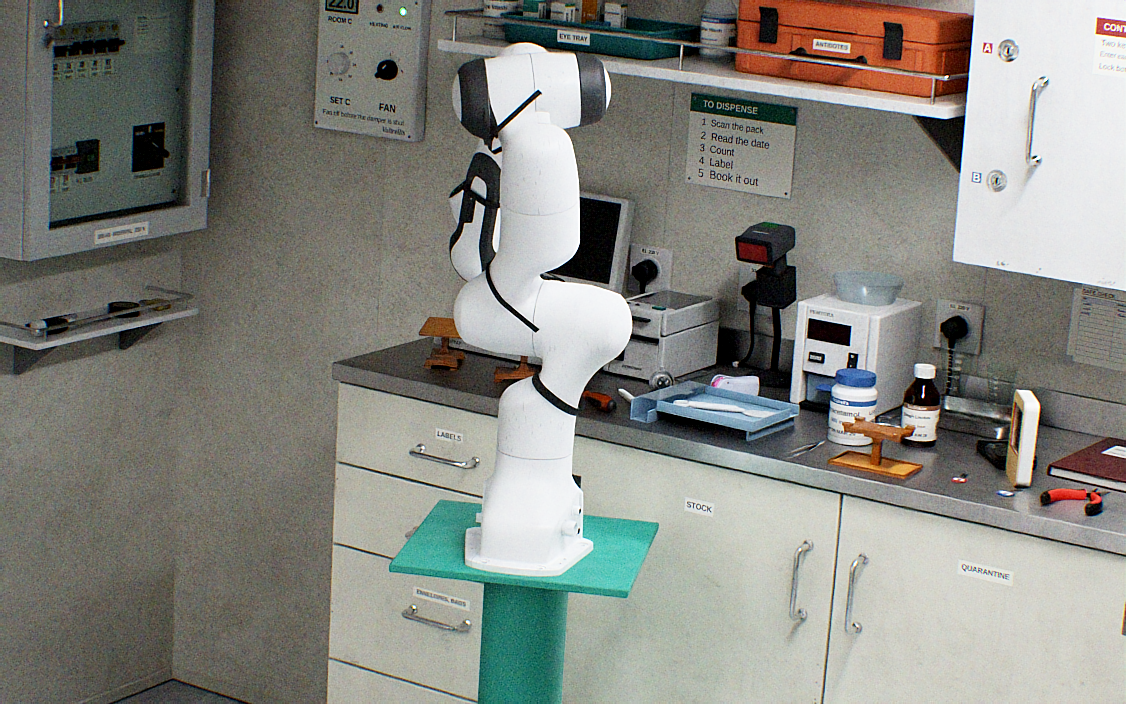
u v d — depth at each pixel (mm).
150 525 5131
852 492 3734
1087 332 4053
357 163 4797
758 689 3888
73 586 4955
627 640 4005
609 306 3526
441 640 4207
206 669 5217
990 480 3749
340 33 4727
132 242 4936
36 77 4411
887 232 4222
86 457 4926
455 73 4643
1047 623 3606
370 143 4773
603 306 3525
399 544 4223
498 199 3681
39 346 4561
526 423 3565
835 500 3764
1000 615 3645
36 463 4803
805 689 3842
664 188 4442
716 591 3901
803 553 3807
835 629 3798
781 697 3868
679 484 3907
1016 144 3777
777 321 4254
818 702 3833
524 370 4173
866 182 4228
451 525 3716
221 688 5192
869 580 3753
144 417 5058
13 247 4493
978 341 4150
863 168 4227
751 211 4356
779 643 3855
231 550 5125
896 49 3932
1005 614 3640
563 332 3525
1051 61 3725
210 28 4796
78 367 4862
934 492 3667
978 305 4142
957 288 4169
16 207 4474
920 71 3927
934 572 3693
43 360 4772
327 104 4769
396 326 4807
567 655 4073
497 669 3649
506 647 3635
